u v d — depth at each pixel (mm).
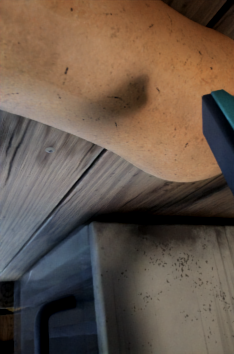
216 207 363
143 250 317
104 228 308
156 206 333
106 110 92
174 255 331
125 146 109
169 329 296
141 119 98
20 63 77
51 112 91
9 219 317
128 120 97
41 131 186
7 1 69
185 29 97
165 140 106
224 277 347
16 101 86
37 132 187
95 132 101
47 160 218
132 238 317
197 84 98
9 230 350
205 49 100
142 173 254
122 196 295
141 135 103
